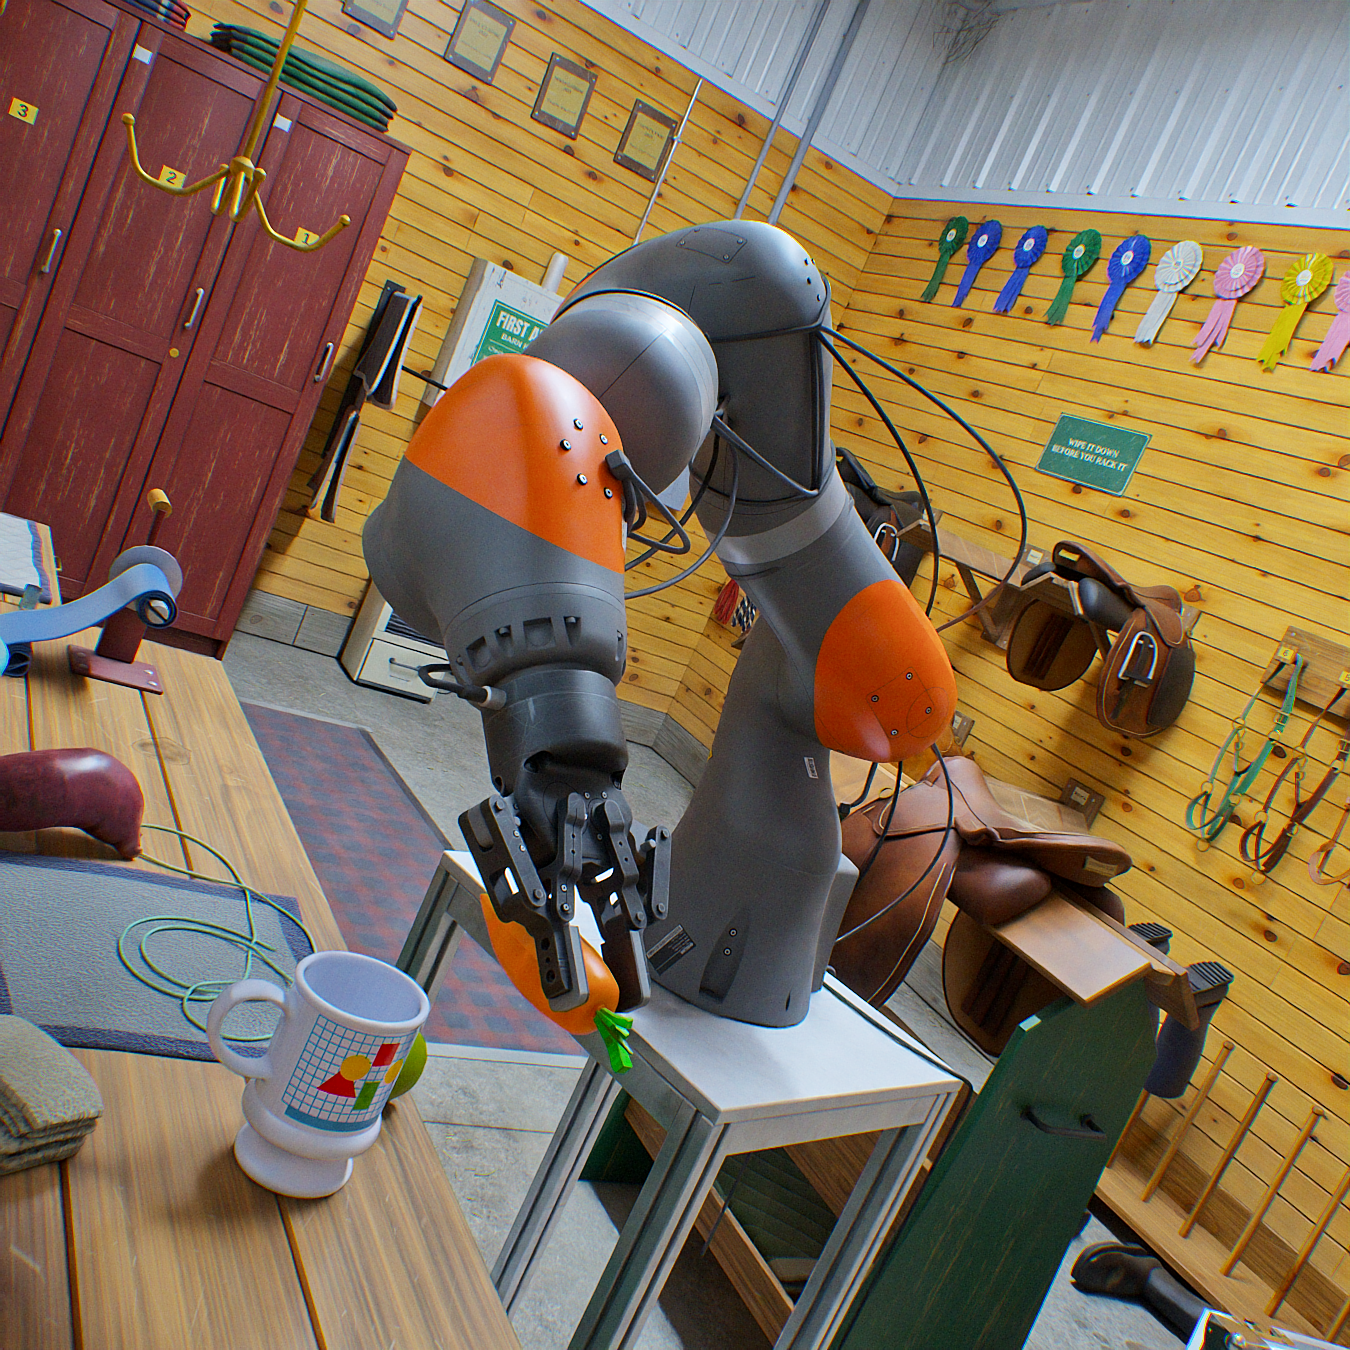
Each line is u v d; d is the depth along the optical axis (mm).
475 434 728
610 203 5412
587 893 700
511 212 5251
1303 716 3669
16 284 4174
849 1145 2153
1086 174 4952
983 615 4600
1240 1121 3512
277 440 4686
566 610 701
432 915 1434
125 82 4109
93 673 1508
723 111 5478
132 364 4404
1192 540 4131
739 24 5378
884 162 5870
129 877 1100
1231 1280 3251
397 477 761
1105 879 2128
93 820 1093
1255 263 4160
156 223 4289
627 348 870
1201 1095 3436
